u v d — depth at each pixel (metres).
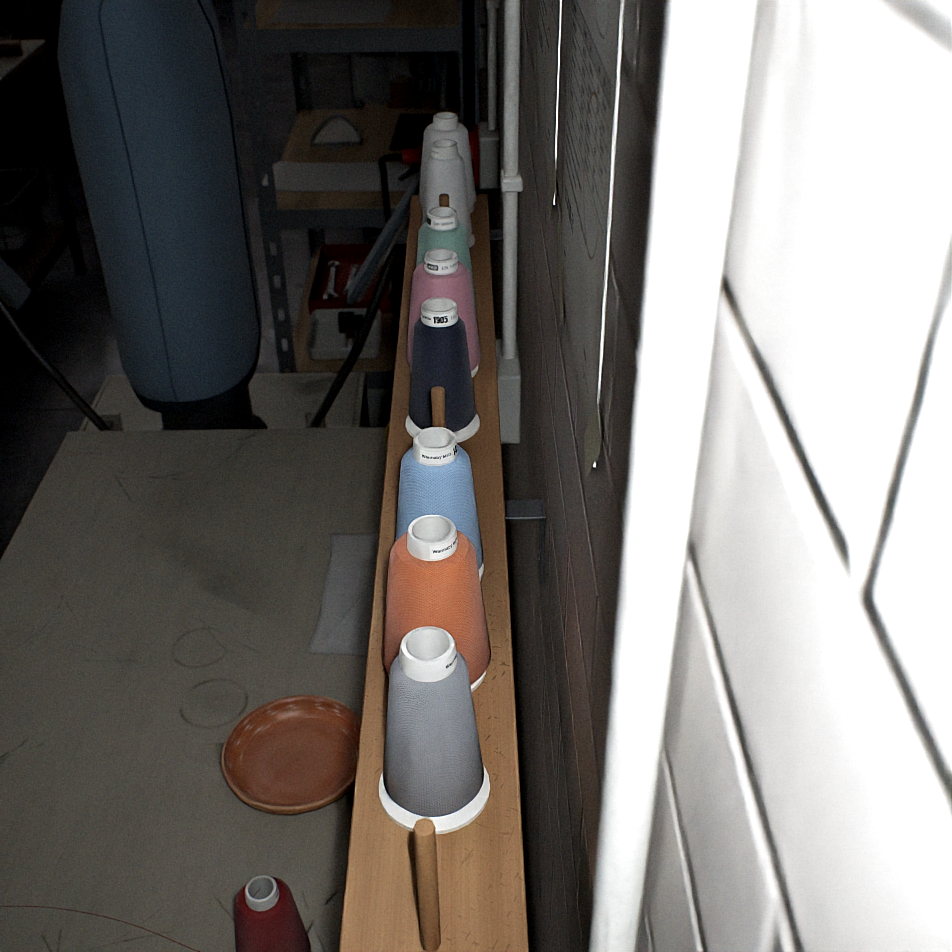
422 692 0.558
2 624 1.420
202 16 1.723
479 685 0.692
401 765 0.587
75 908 1.087
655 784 0.323
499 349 1.282
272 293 2.389
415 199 1.352
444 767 0.582
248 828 1.162
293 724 1.267
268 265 2.352
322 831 1.158
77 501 1.634
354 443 1.754
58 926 1.071
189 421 2.061
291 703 1.273
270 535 1.564
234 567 1.508
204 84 1.704
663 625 0.282
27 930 1.068
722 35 0.200
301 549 1.538
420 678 0.558
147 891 1.102
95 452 1.740
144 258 1.772
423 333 0.872
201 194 1.756
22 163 4.596
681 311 0.231
